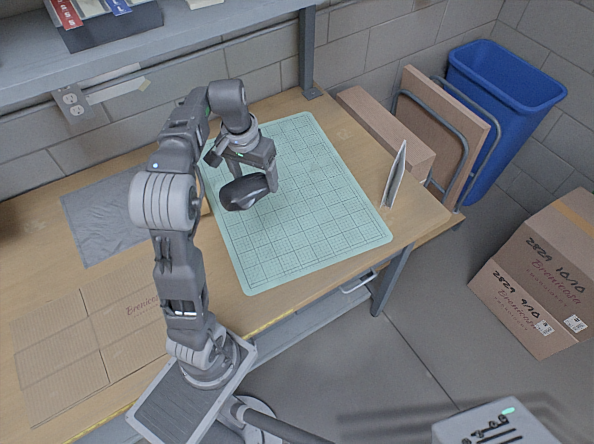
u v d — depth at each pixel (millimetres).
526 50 1836
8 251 1083
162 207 453
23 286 1023
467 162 1638
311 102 1426
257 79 1380
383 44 1593
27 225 1131
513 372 1750
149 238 1102
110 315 969
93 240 1100
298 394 1706
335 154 1276
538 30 1749
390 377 1743
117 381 885
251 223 1126
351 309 1922
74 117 1076
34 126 1085
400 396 1698
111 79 1100
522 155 2108
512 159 2175
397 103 1861
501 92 1665
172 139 504
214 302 994
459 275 2021
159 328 949
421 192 1188
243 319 968
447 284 1993
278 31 1283
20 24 810
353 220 1129
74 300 992
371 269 1189
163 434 754
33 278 1036
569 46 1669
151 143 1334
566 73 1729
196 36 812
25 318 967
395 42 1623
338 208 1154
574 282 1407
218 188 1200
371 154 1278
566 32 1655
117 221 1136
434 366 1768
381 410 1668
